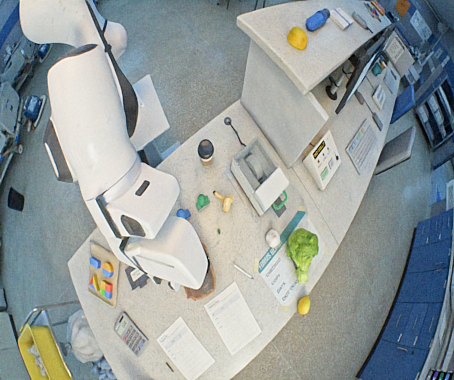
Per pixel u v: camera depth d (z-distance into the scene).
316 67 0.460
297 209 0.708
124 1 2.349
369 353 1.084
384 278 1.343
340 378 1.027
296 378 1.054
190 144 0.743
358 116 0.915
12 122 0.911
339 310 1.247
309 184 0.744
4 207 0.955
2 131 0.690
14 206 0.900
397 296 1.235
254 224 0.676
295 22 0.528
